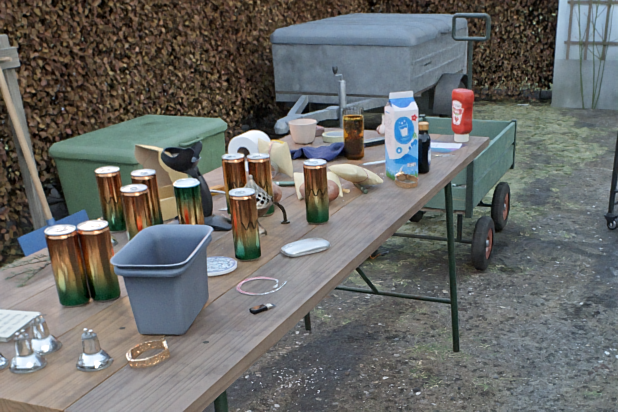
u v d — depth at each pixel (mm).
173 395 1198
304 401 2679
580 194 4820
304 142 2700
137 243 1416
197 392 1205
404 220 2004
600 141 6092
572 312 3284
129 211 1695
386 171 2311
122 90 4860
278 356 2978
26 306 1511
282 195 2158
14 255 4025
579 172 5282
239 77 5866
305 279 1608
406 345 3040
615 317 3232
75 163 3744
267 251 1761
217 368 1273
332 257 1719
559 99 7372
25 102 3973
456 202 3481
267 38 6102
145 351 1332
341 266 1670
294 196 2147
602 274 3653
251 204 1650
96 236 1460
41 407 1180
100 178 1831
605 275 3642
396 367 2883
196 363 1290
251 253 1693
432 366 2885
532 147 5954
